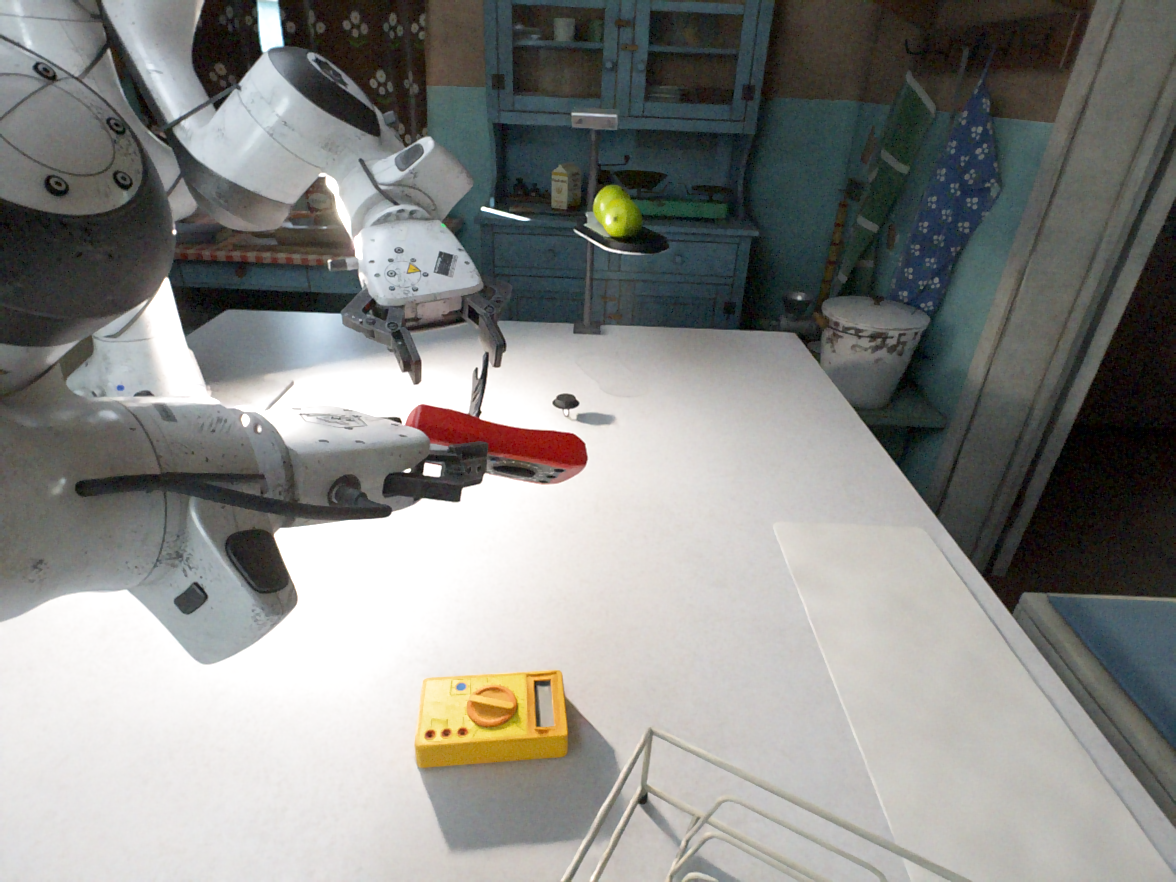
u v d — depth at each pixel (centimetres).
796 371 131.6
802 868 46.5
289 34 251.2
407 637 66.6
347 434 38.1
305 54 58.8
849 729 59.2
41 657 62.7
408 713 58.9
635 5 246.5
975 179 169.7
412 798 52.1
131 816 50.0
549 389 119.7
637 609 71.4
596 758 55.7
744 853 49.4
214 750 55.0
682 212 247.4
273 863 47.5
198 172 60.3
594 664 64.5
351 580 73.6
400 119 269.0
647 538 82.4
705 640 67.9
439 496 39.8
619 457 99.5
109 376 94.1
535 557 78.3
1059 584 202.4
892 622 71.0
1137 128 141.4
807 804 43.6
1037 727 60.0
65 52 76.2
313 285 228.2
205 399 32.7
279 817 50.4
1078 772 56.2
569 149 270.5
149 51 62.0
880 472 98.6
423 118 260.8
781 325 215.2
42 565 24.5
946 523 192.4
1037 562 211.5
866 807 52.9
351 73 254.2
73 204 20.4
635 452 101.0
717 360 135.1
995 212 170.0
